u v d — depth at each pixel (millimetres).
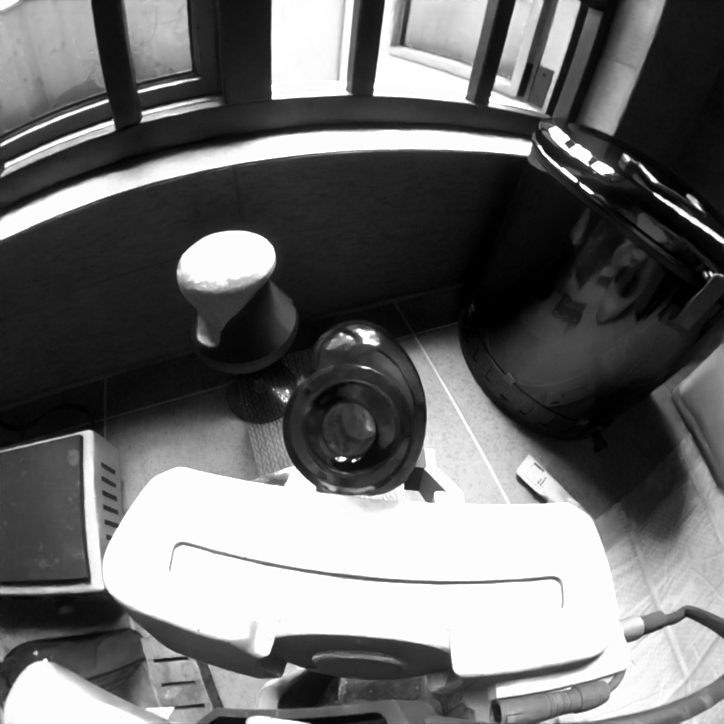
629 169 215
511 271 311
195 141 273
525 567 102
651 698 167
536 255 271
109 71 181
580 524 117
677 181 262
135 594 75
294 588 97
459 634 81
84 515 213
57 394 338
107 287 281
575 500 327
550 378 311
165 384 368
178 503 121
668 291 184
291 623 80
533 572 99
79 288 264
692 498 319
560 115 393
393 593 98
